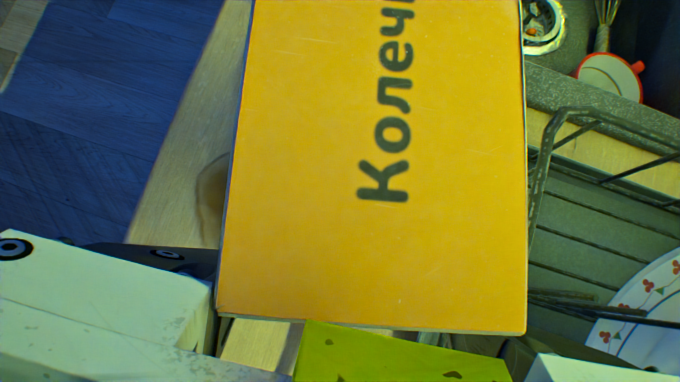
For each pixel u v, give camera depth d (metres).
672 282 0.248
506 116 0.089
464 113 0.089
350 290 0.081
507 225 0.084
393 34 0.092
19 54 1.302
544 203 0.341
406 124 0.088
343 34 0.091
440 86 0.090
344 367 0.053
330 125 0.087
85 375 0.054
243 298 0.080
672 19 0.488
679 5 0.479
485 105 0.089
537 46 0.585
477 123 0.088
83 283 0.073
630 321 0.257
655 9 0.529
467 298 0.081
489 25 0.093
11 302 0.062
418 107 0.088
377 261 0.082
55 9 1.336
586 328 0.323
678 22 0.475
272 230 0.083
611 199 0.344
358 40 0.091
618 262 0.334
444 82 0.090
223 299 0.080
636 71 0.485
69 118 1.268
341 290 0.081
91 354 0.058
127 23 1.335
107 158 1.250
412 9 0.093
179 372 0.059
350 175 0.085
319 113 0.088
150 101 1.287
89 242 1.201
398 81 0.089
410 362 0.056
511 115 0.089
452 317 0.081
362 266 0.082
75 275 0.074
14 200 1.214
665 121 0.354
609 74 0.506
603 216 0.341
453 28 0.092
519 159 0.087
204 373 0.060
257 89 0.088
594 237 0.337
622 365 0.094
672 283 0.248
